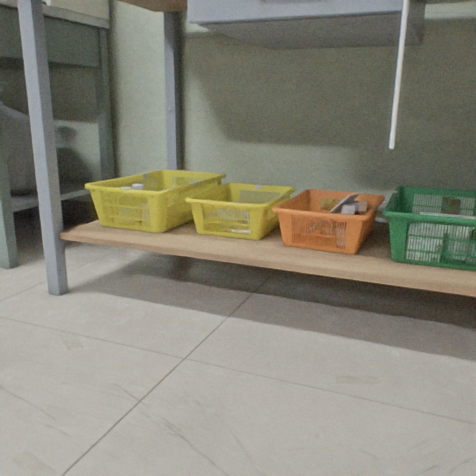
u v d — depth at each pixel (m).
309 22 0.975
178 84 1.807
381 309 1.286
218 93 1.781
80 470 0.711
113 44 1.892
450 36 1.458
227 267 1.604
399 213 1.042
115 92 1.943
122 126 1.971
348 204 1.166
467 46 1.448
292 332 1.150
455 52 1.464
